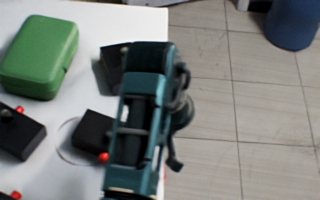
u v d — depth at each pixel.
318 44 2.344
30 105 1.045
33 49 1.051
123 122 0.984
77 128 0.965
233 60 2.222
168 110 0.593
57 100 1.060
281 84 2.152
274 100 2.086
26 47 1.053
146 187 0.542
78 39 1.137
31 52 1.045
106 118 0.987
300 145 1.944
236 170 1.844
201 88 2.096
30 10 1.241
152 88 0.578
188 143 1.907
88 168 0.957
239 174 1.834
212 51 2.247
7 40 1.165
